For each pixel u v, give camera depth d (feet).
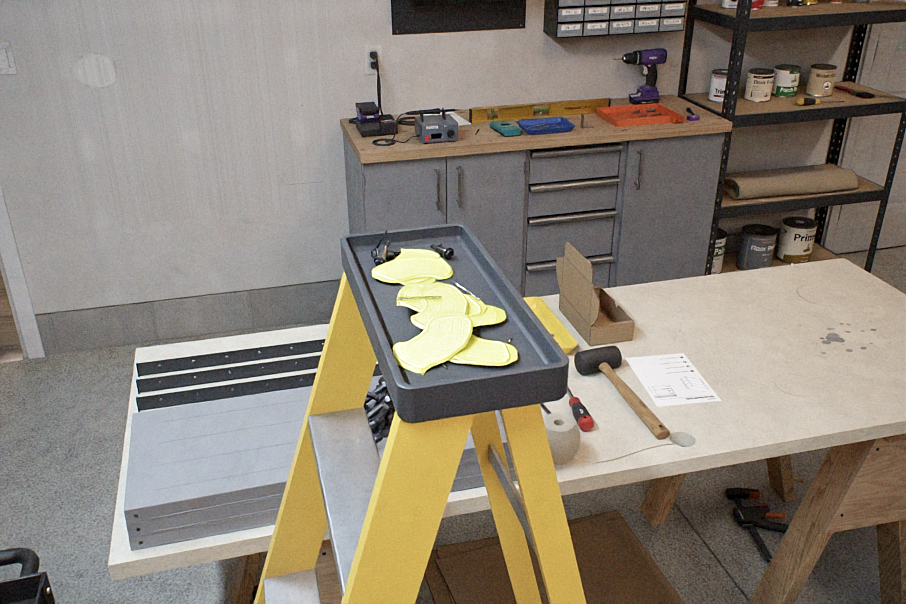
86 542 8.555
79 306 11.642
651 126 11.022
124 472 5.502
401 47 11.244
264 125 11.222
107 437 10.122
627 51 12.099
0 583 4.300
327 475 3.471
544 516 3.056
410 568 2.874
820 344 6.931
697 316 7.370
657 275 12.023
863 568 8.201
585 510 8.929
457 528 8.692
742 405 6.151
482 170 10.618
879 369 6.586
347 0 10.812
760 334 7.082
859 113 11.978
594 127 10.998
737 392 6.303
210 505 4.878
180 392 6.135
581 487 5.463
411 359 2.775
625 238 11.612
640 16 11.409
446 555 8.282
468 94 11.762
